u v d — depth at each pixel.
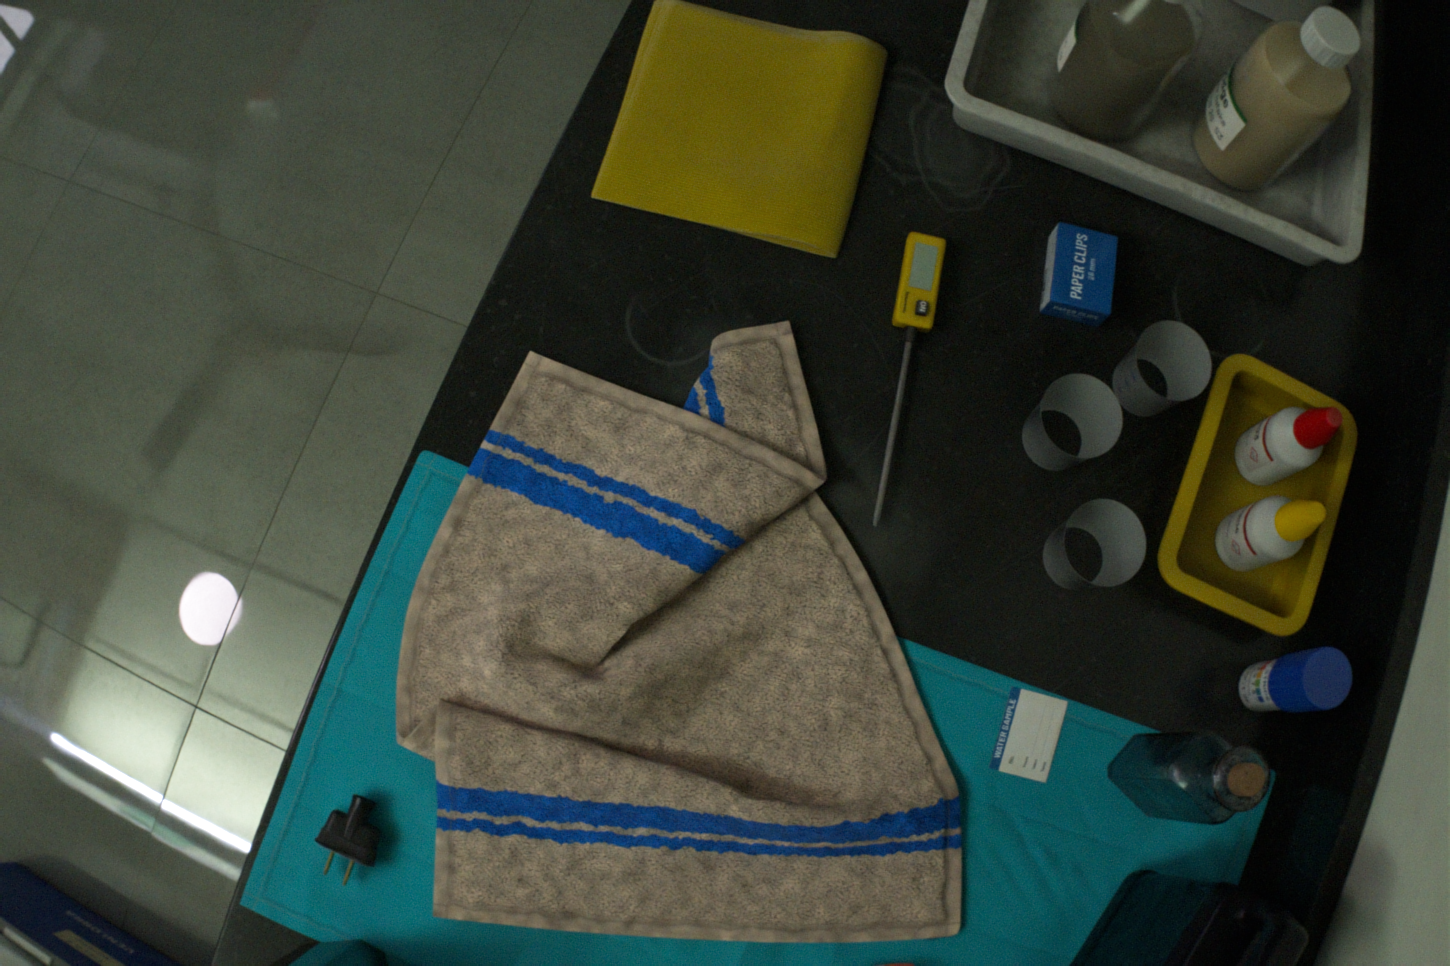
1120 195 0.752
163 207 1.693
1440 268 0.690
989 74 0.765
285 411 1.627
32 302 1.655
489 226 1.696
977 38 0.738
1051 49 0.772
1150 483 0.709
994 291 0.734
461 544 0.684
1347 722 0.629
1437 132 0.738
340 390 1.636
